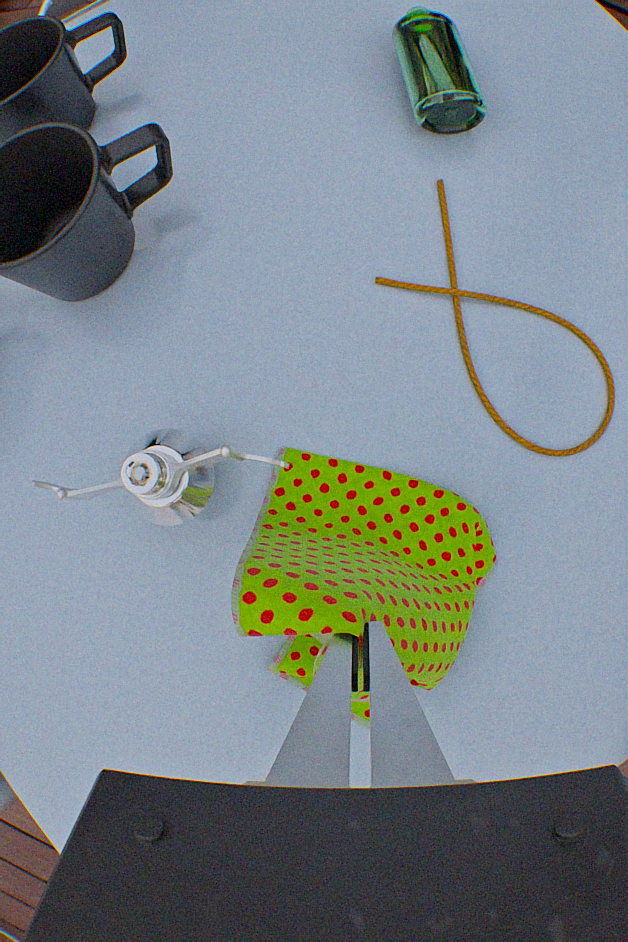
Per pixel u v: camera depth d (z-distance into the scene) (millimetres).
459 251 333
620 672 318
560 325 329
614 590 321
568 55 339
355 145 339
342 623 203
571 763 316
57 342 337
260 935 71
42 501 333
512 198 334
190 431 332
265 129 341
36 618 330
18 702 327
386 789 106
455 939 69
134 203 313
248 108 342
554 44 340
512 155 336
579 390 327
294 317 334
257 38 346
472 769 318
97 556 330
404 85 340
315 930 73
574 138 336
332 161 338
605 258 331
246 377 333
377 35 343
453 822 96
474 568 316
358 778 320
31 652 329
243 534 329
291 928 73
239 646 326
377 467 326
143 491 247
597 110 336
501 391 329
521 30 342
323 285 334
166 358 335
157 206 340
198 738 323
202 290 336
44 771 324
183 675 326
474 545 310
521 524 325
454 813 98
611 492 324
